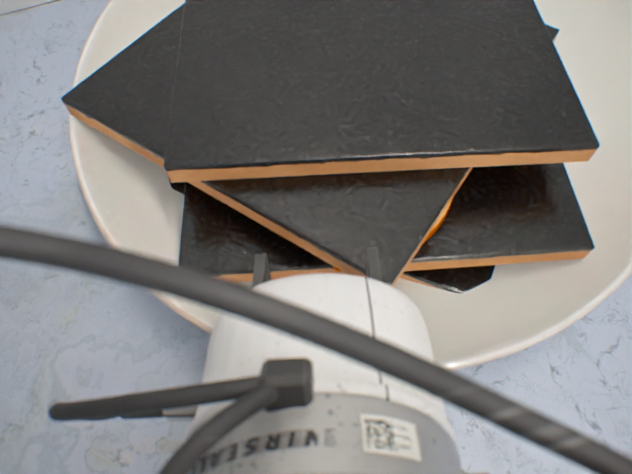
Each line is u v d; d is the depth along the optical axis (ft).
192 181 0.841
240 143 0.794
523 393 0.934
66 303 1.032
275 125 0.813
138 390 0.959
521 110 0.829
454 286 0.924
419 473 0.377
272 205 0.782
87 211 1.114
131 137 0.855
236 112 0.829
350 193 0.793
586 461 0.249
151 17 1.117
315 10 0.965
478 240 0.835
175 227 0.963
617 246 0.849
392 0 0.981
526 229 0.843
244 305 0.248
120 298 1.032
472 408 0.252
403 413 0.409
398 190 0.796
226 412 0.361
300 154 0.782
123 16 1.074
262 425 0.389
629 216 0.879
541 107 0.833
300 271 0.829
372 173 0.813
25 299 1.038
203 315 0.804
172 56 0.959
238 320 0.541
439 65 0.885
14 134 1.203
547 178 0.894
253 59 0.894
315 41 0.919
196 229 0.856
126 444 0.922
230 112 0.829
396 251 0.739
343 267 0.755
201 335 0.997
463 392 0.251
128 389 0.961
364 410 0.396
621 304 0.993
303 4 0.975
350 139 0.798
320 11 0.964
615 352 0.957
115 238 0.848
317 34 0.929
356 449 0.371
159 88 0.915
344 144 0.793
